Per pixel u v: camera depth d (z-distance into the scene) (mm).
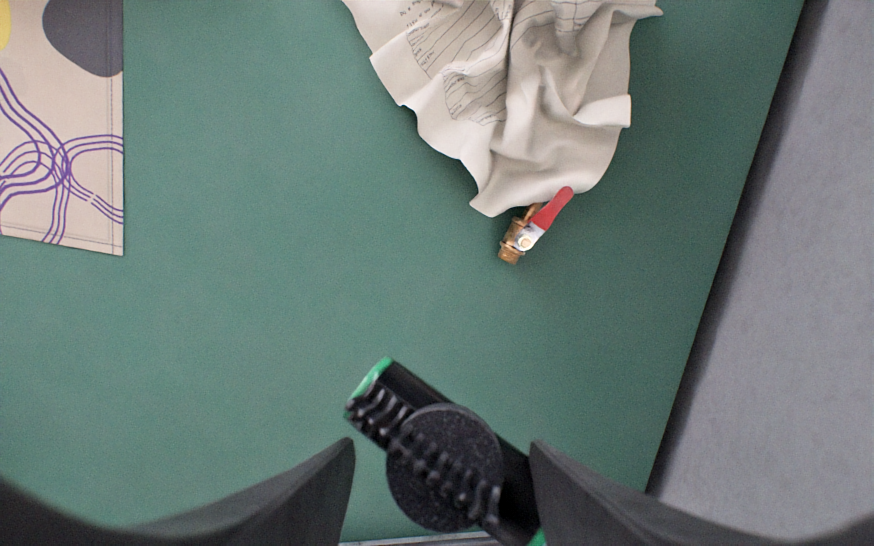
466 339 290
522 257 275
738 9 237
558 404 300
